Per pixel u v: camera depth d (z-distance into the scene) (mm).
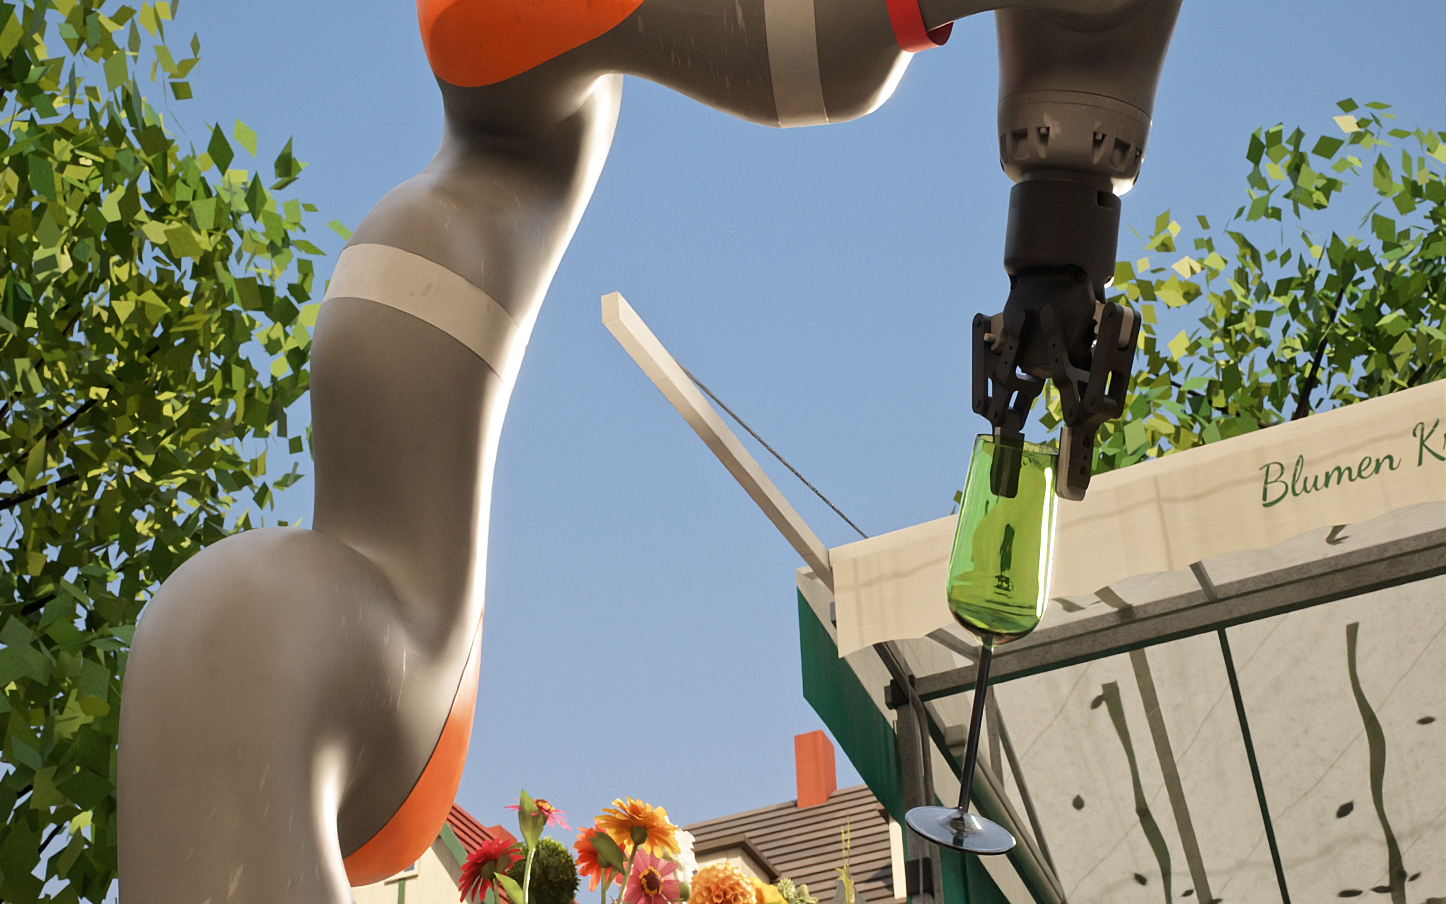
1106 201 1134
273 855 958
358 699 1027
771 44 1144
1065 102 1114
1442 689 5473
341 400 1112
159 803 970
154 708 987
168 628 1006
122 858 987
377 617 1056
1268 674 5494
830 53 1143
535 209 1190
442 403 1104
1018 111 1134
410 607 1095
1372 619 5321
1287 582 5206
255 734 975
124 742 1001
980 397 1186
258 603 1007
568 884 1743
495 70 1159
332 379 1113
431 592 1106
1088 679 5565
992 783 4776
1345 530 4697
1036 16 1117
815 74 1152
